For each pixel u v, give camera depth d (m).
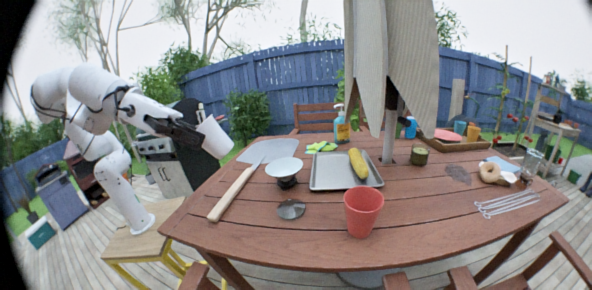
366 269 0.238
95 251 0.588
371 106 0.411
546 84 0.658
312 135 0.980
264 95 2.965
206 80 3.092
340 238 0.302
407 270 0.735
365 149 0.713
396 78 0.358
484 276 0.413
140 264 0.694
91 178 1.148
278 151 0.775
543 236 0.418
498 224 0.216
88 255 0.506
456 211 0.298
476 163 0.473
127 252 0.272
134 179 2.089
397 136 0.818
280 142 0.901
